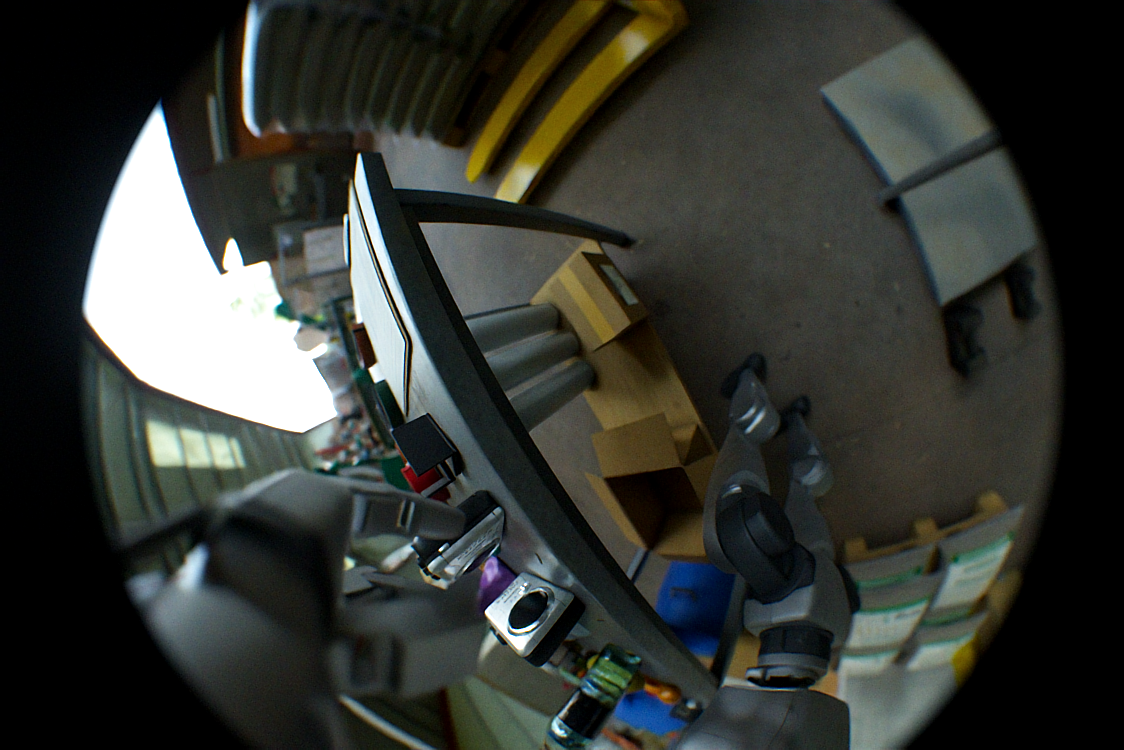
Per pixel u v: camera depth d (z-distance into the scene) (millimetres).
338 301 2179
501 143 869
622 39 372
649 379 771
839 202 351
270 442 5898
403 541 10383
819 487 350
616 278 643
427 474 339
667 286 791
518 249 1132
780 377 653
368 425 2084
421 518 110
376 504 86
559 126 666
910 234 225
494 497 197
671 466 582
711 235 635
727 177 525
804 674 73
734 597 463
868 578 354
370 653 3946
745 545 204
